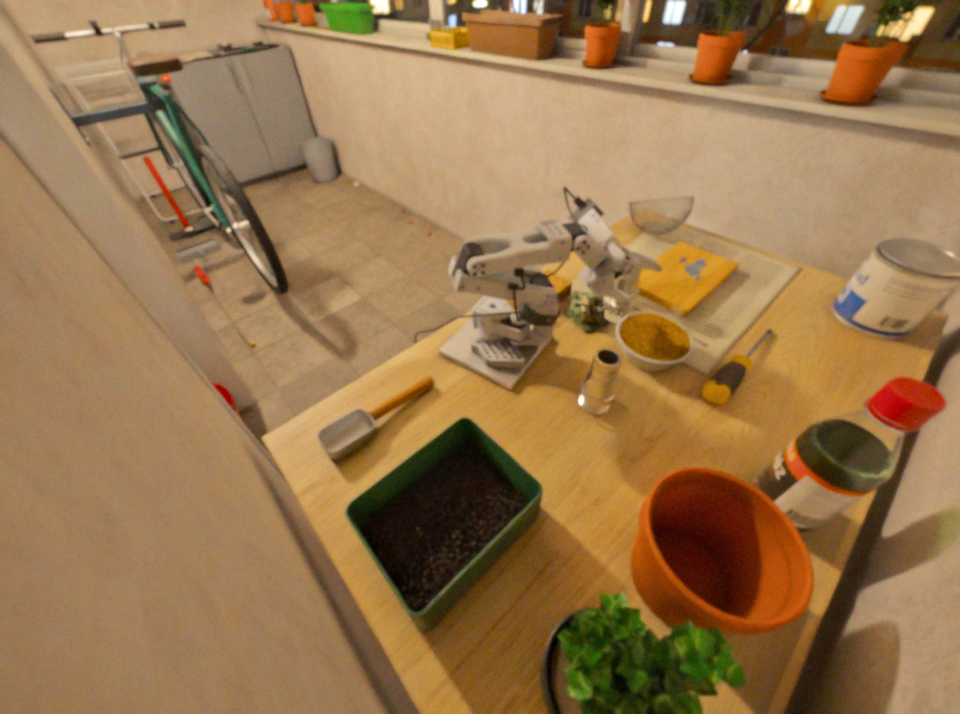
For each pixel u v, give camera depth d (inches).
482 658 14.20
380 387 23.42
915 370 22.71
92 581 4.12
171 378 13.89
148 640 4.36
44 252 9.33
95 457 5.72
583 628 8.69
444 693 13.56
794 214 46.11
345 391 23.31
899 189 38.77
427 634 14.77
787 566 12.65
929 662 10.49
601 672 8.57
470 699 13.43
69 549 4.09
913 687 10.40
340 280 90.32
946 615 11.03
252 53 113.41
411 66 83.05
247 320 81.41
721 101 46.00
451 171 90.49
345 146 124.61
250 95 118.04
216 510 9.46
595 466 19.29
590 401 20.73
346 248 100.36
